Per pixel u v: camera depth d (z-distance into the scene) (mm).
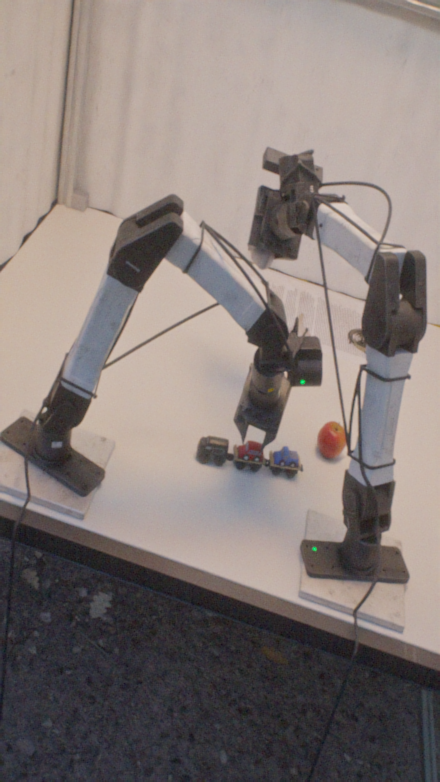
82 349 1307
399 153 2045
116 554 1328
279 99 2039
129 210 2243
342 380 1894
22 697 2038
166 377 1731
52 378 1632
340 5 1920
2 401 1541
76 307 1851
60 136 2153
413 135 2022
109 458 1490
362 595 1368
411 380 1970
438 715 2310
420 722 2026
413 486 1654
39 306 1817
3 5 1572
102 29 2039
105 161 2194
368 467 1315
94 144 2173
